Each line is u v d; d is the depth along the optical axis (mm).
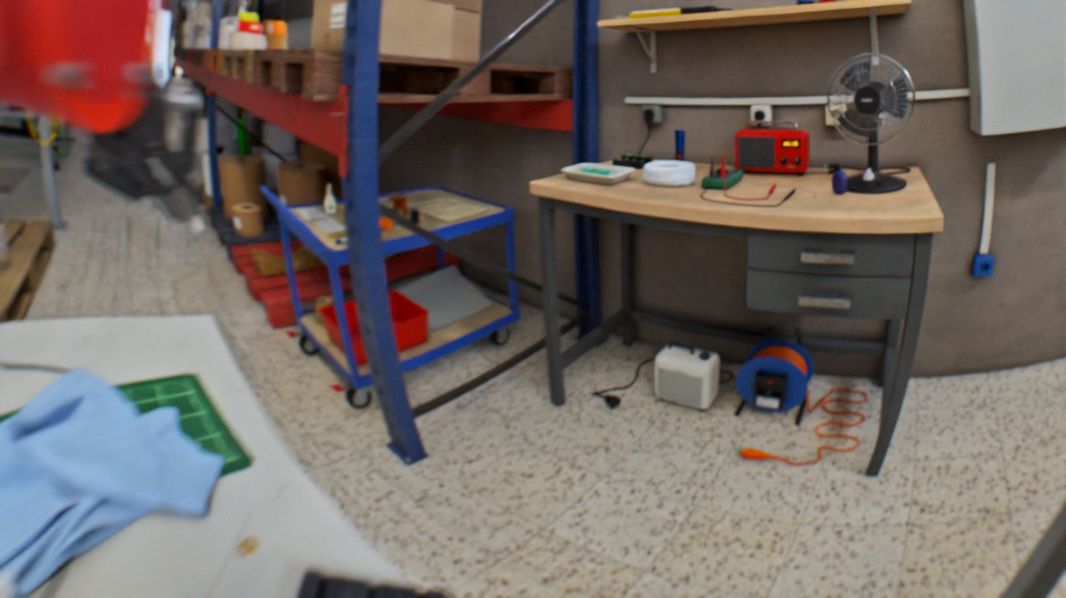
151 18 93
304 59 1036
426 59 1330
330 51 1035
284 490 133
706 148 1714
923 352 1152
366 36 993
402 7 1271
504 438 962
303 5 3896
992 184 1177
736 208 1065
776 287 965
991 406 788
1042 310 959
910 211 882
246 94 1522
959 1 1354
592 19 1919
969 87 1288
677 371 1233
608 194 1229
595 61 1910
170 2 12412
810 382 1272
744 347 1477
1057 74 1014
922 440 770
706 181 1288
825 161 1493
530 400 1202
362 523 386
